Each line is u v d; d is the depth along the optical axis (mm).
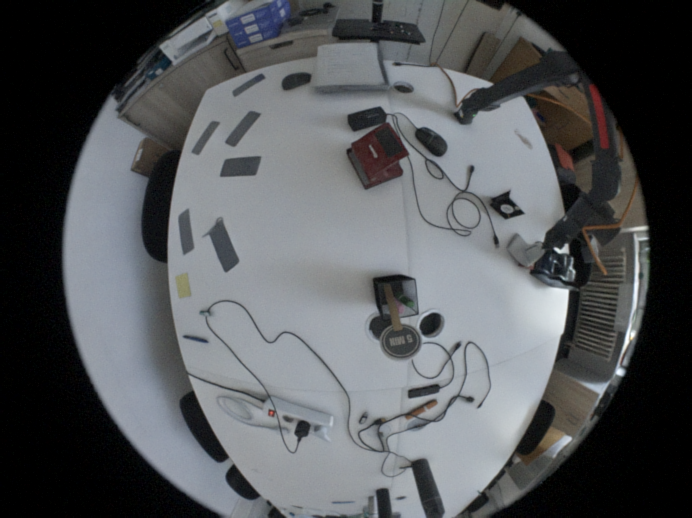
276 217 391
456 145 415
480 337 400
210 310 384
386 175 366
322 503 361
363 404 385
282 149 396
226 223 390
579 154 874
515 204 348
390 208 391
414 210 409
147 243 338
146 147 596
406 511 369
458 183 411
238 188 393
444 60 720
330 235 389
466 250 406
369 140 323
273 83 404
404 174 412
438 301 403
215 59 383
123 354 464
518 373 400
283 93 402
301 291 386
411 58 759
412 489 381
